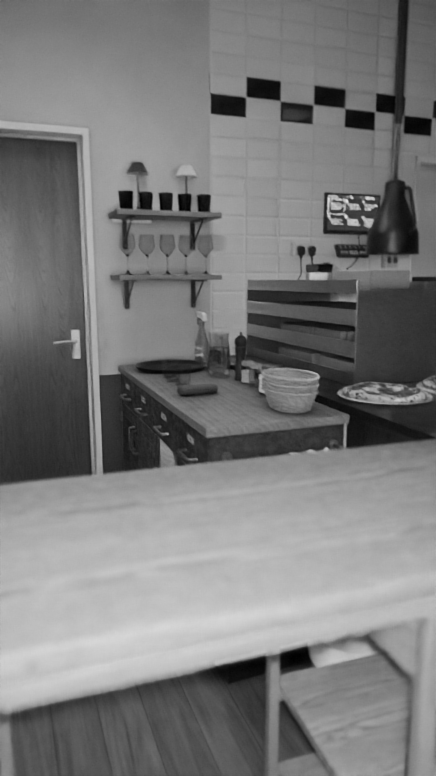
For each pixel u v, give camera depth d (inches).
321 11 120.19
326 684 48.86
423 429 63.60
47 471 121.20
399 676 49.82
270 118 120.37
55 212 112.89
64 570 27.94
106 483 39.84
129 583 26.73
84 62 106.17
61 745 65.99
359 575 27.40
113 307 115.83
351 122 126.95
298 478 40.75
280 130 121.58
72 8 103.94
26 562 28.74
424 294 90.36
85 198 109.84
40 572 27.76
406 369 91.67
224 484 39.59
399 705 46.44
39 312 115.10
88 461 123.90
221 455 69.27
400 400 75.40
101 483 39.85
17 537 31.53
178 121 113.92
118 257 114.45
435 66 131.83
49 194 111.94
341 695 47.57
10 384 115.56
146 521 33.57
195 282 120.88
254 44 116.52
